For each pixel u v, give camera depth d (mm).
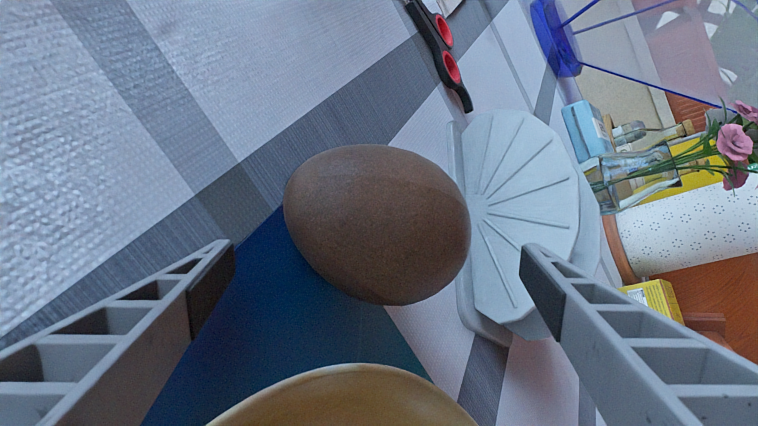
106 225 132
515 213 301
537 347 372
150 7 167
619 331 109
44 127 127
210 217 161
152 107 156
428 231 162
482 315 297
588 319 105
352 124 251
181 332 113
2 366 85
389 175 159
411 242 159
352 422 168
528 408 324
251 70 200
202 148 167
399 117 298
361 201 154
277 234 181
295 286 181
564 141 718
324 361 181
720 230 696
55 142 128
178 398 132
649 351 93
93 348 91
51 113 129
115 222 135
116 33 153
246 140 186
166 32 170
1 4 127
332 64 253
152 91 158
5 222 114
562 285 120
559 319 119
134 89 152
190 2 183
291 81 220
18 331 109
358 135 253
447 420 192
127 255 135
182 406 133
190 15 181
